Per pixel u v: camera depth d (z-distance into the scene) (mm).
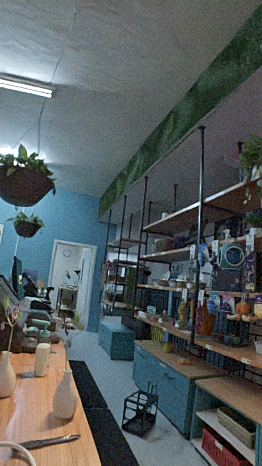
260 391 1483
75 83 2593
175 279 6803
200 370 1949
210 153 2656
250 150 1669
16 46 2081
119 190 4655
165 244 2857
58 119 3302
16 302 1090
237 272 5160
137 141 3714
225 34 1802
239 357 1342
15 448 371
